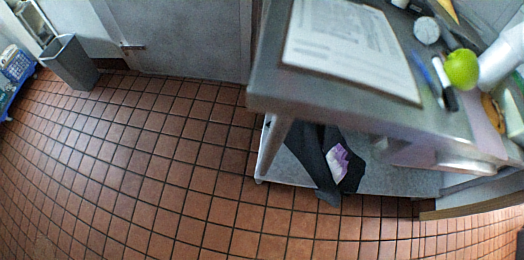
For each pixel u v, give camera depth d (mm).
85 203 905
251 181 1031
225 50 1061
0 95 965
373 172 784
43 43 1416
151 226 890
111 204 924
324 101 198
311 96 200
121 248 810
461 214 559
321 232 898
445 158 219
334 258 825
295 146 834
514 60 126
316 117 218
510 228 625
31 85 1412
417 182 749
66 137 1113
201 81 1353
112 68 1425
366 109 195
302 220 932
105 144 1103
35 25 1390
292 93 201
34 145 1058
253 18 859
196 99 1278
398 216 909
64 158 1032
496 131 184
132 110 1232
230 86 1332
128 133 1147
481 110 206
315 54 227
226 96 1290
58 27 962
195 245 861
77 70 1111
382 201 962
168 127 1174
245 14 819
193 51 1107
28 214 781
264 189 1011
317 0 307
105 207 911
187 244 860
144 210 928
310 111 210
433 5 309
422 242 805
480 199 467
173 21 905
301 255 843
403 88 209
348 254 829
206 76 1319
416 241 815
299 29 253
